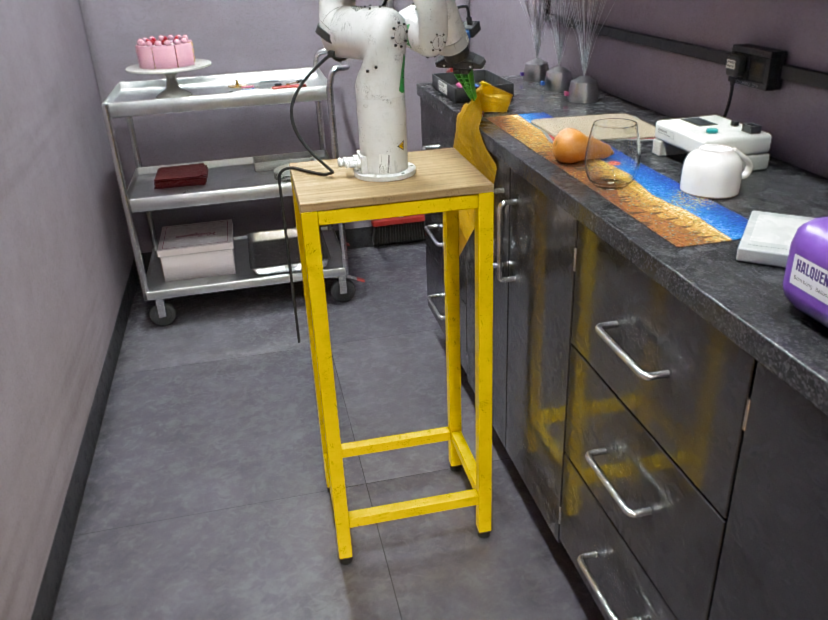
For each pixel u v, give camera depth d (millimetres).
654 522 1177
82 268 2355
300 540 1840
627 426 1225
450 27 1647
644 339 1128
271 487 2024
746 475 919
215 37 3030
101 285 2586
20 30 2035
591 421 1368
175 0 2942
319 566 1762
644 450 1177
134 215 3261
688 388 1024
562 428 1519
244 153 3252
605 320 1252
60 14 2531
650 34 1832
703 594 1059
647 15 1834
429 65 3266
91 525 1919
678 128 1423
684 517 1082
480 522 1795
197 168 2991
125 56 2987
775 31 1407
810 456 800
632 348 1170
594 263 1264
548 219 1440
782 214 1108
